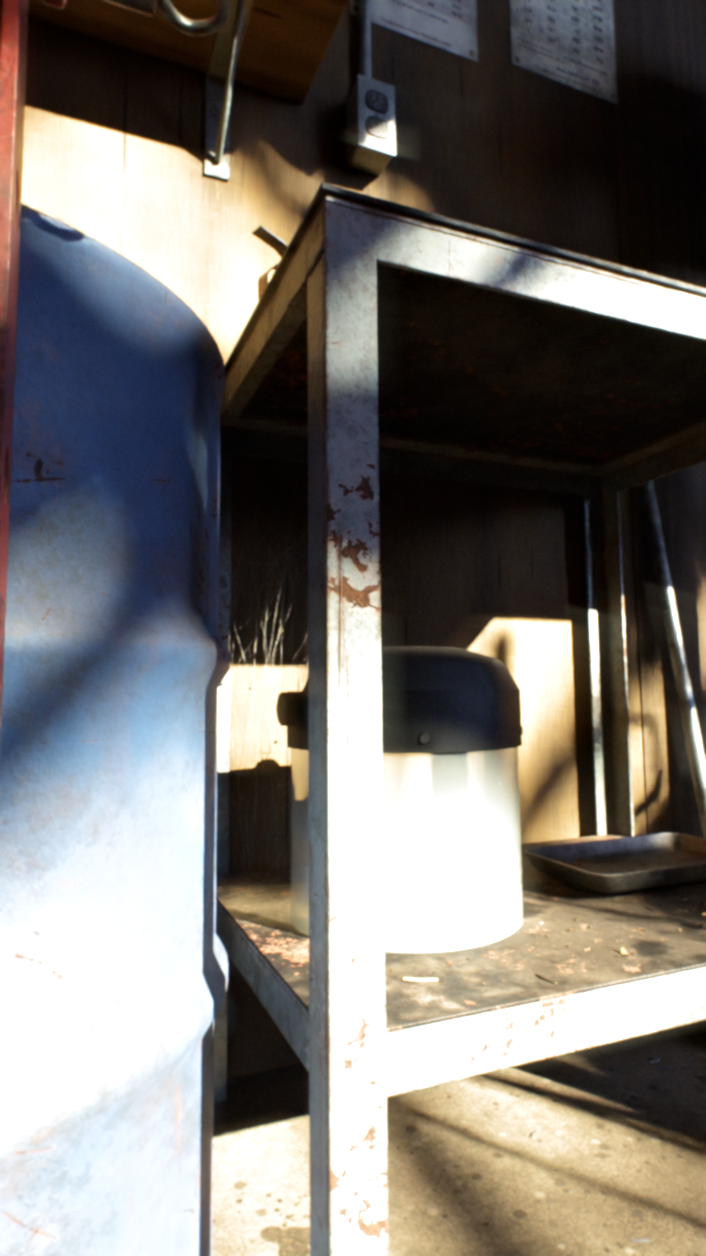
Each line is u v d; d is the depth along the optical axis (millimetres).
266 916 689
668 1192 669
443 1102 819
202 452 533
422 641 1007
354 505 477
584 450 1019
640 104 1270
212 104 953
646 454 1023
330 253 487
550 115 1187
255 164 976
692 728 1034
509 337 691
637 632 1161
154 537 465
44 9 865
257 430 917
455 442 981
